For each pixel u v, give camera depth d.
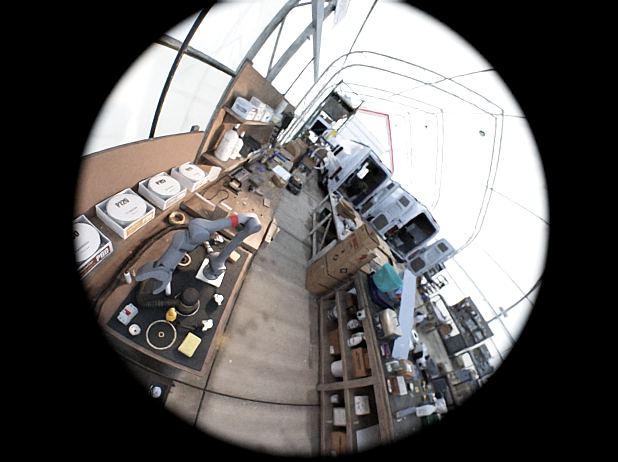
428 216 5.377
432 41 2.026
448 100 5.074
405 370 1.087
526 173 3.316
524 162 3.288
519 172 3.600
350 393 1.149
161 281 0.480
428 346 3.837
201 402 0.777
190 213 1.015
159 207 0.511
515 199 4.021
